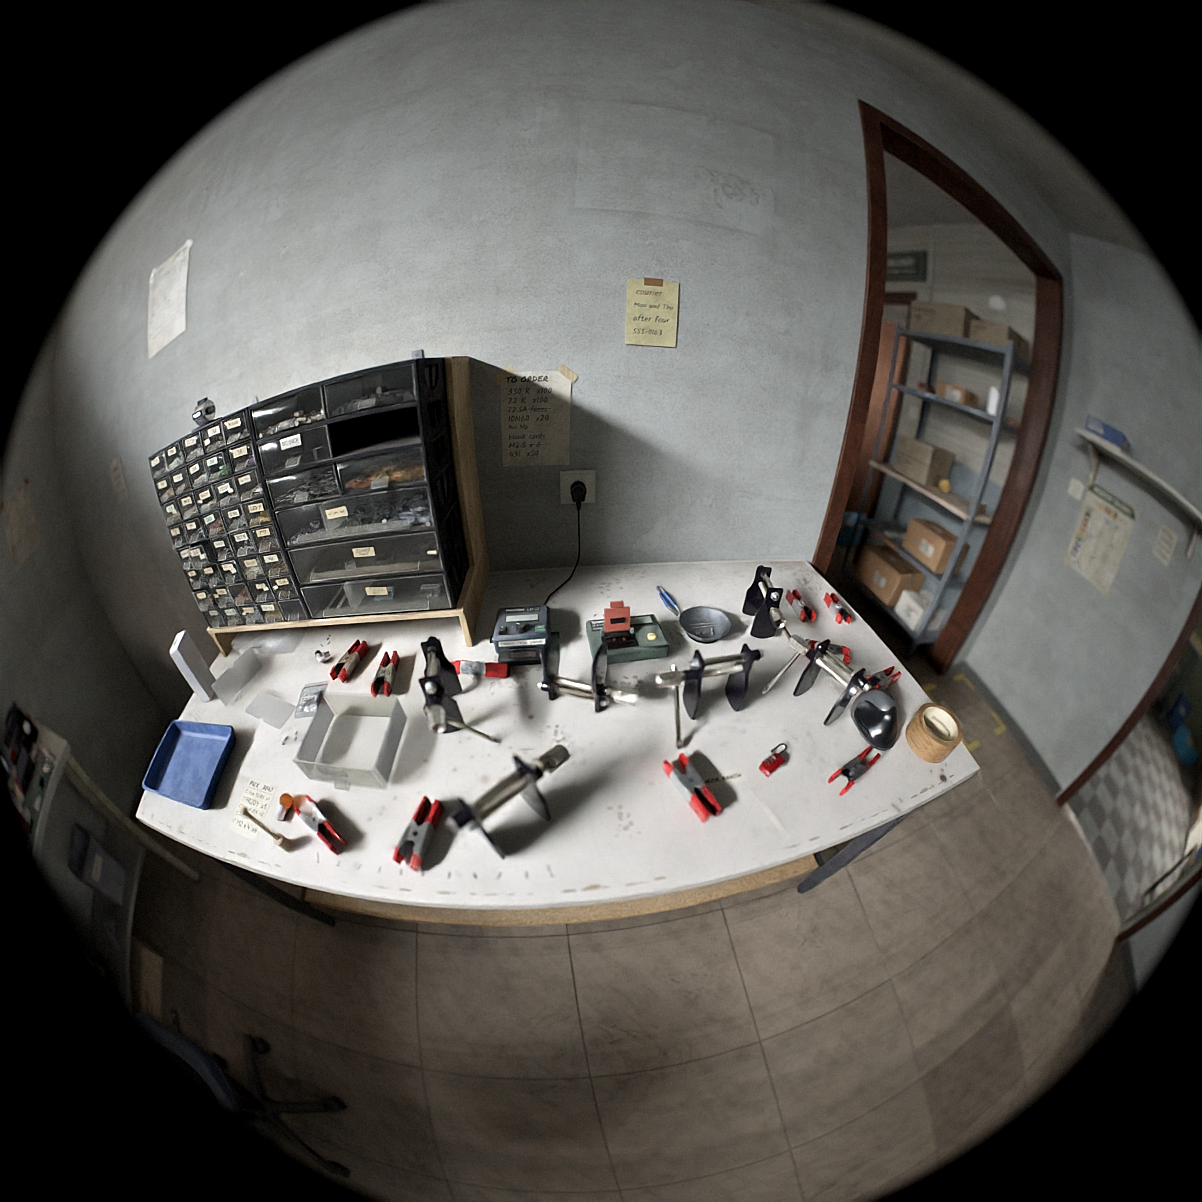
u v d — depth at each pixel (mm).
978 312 1107
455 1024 570
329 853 357
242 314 414
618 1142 301
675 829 451
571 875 395
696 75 248
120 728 645
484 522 882
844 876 960
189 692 975
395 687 615
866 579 2189
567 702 620
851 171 413
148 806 266
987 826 979
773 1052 521
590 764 528
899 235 1342
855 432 864
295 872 318
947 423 1633
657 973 762
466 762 513
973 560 1634
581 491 842
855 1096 312
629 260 585
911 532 1786
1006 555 1267
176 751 380
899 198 937
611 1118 375
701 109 331
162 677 895
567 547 960
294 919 673
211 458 391
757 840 434
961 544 1403
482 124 312
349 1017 480
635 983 737
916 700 625
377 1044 439
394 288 525
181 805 309
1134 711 576
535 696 626
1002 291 875
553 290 605
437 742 535
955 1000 468
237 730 470
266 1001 380
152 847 425
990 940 593
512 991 688
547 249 547
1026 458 1029
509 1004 653
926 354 1615
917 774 492
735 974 745
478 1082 427
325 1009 467
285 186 239
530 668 678
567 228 524
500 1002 654
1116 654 724
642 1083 476
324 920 676
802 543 1065
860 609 2222
